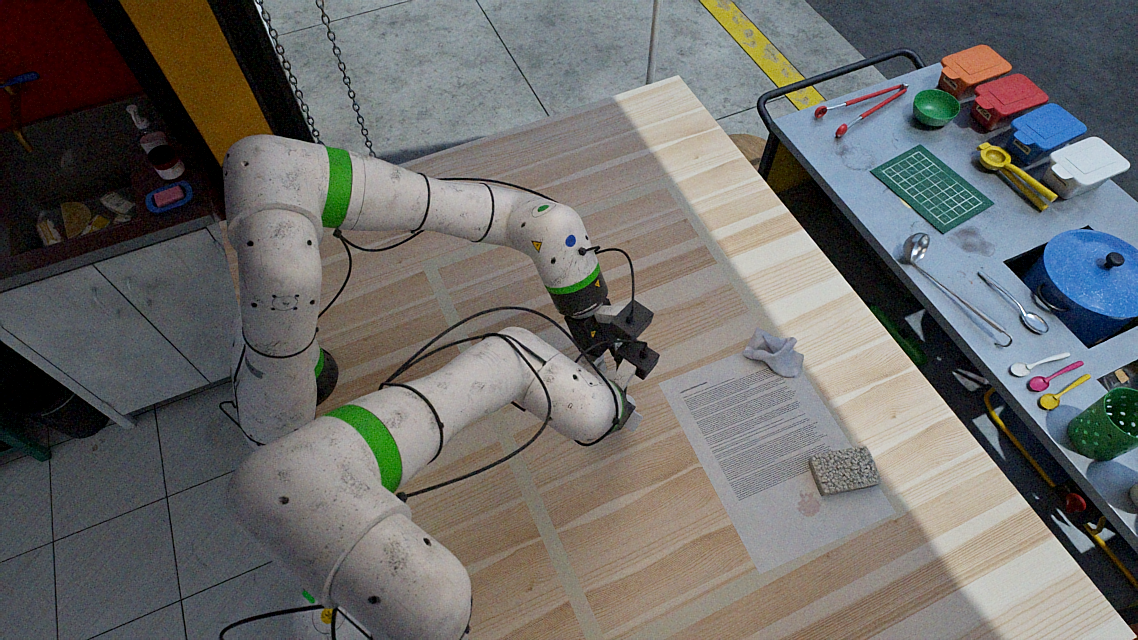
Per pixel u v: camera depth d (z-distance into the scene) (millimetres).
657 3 1921
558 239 1131
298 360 1044
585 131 1885
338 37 3502
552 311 1578
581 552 1294
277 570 2128
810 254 1655
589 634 1219
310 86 3307
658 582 1264
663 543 1301
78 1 1668
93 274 1815
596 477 1370
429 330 1555
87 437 2368
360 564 671
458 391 937
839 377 1481
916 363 1814
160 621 2055
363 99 3255
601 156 1835
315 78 3338
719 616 1232
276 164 970
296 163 994
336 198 1035
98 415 2342
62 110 1850
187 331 2119
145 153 1907
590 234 1695
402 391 875
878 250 1653
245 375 1084
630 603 1246
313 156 1018
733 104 3208
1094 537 1582
